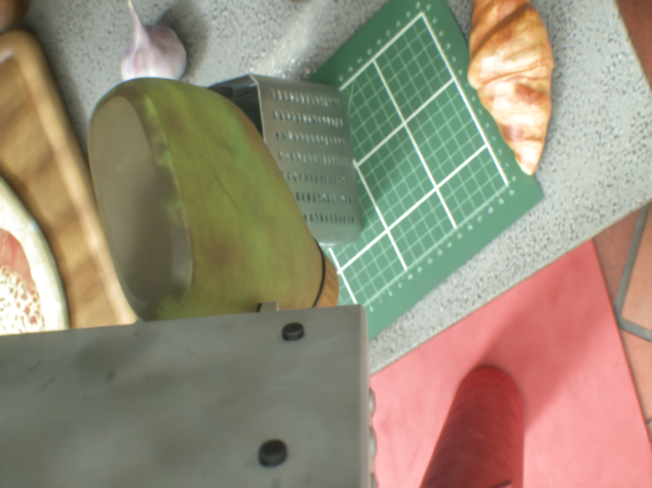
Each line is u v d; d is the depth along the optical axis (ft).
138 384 0.609
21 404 0.602
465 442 3.301
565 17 1.938
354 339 0.637
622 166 1.912
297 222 1.186
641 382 4.550
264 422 0.541
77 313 2.293
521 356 4.701
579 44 1.931
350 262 2.112
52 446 0.544
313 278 1.205
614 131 1.915
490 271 2.014
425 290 2.056
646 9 4.467
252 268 0.979
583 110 1.934
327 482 0.474
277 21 2.156
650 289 4.516
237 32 2.191
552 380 4.654
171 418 0.559
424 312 2.068
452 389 4.829
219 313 0.919
